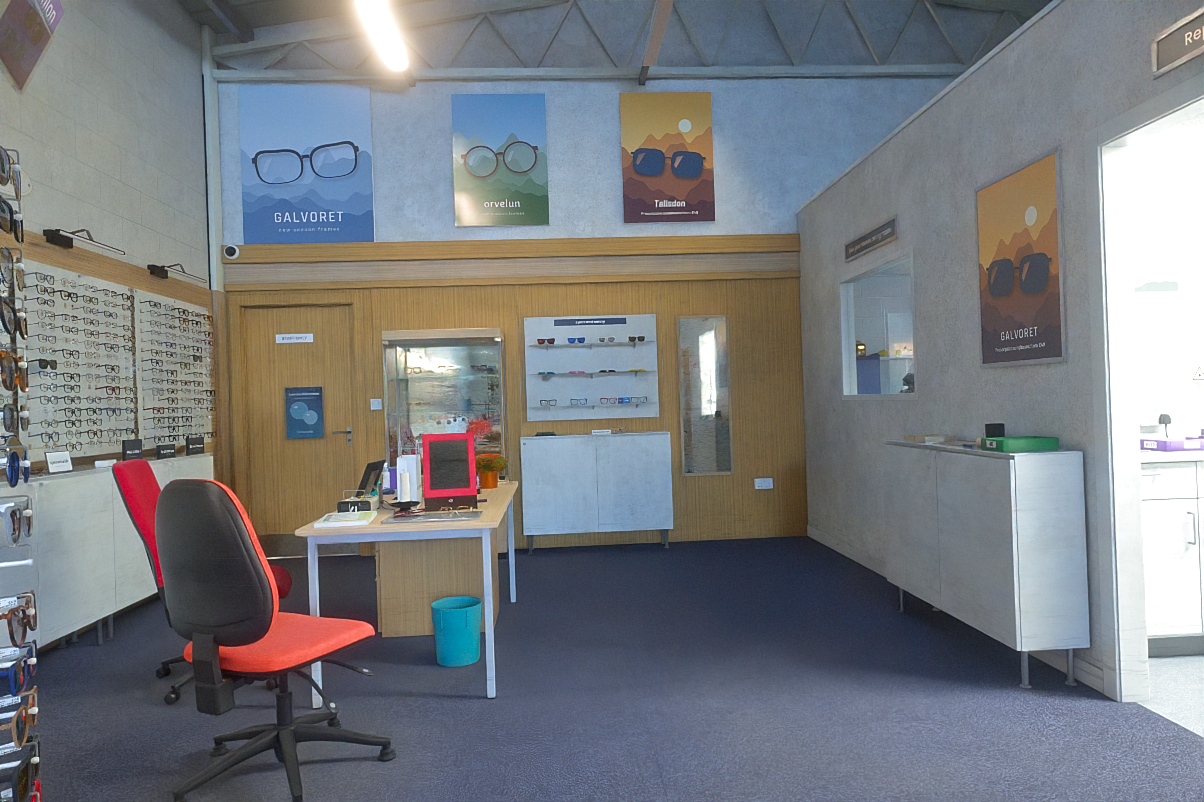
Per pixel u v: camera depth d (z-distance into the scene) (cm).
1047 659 331.7
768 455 649.8
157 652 390.4
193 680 347.3
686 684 321.8
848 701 298.4
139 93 513.6
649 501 613.0
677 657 355.7
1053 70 316.3
